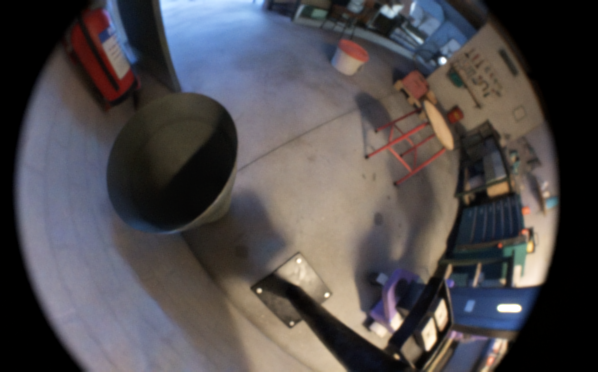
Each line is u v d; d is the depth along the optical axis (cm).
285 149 89.5
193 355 18.1
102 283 11.5
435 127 55.9
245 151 83.6
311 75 114.0
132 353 7.4
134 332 11.1
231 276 66.7
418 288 54.2
